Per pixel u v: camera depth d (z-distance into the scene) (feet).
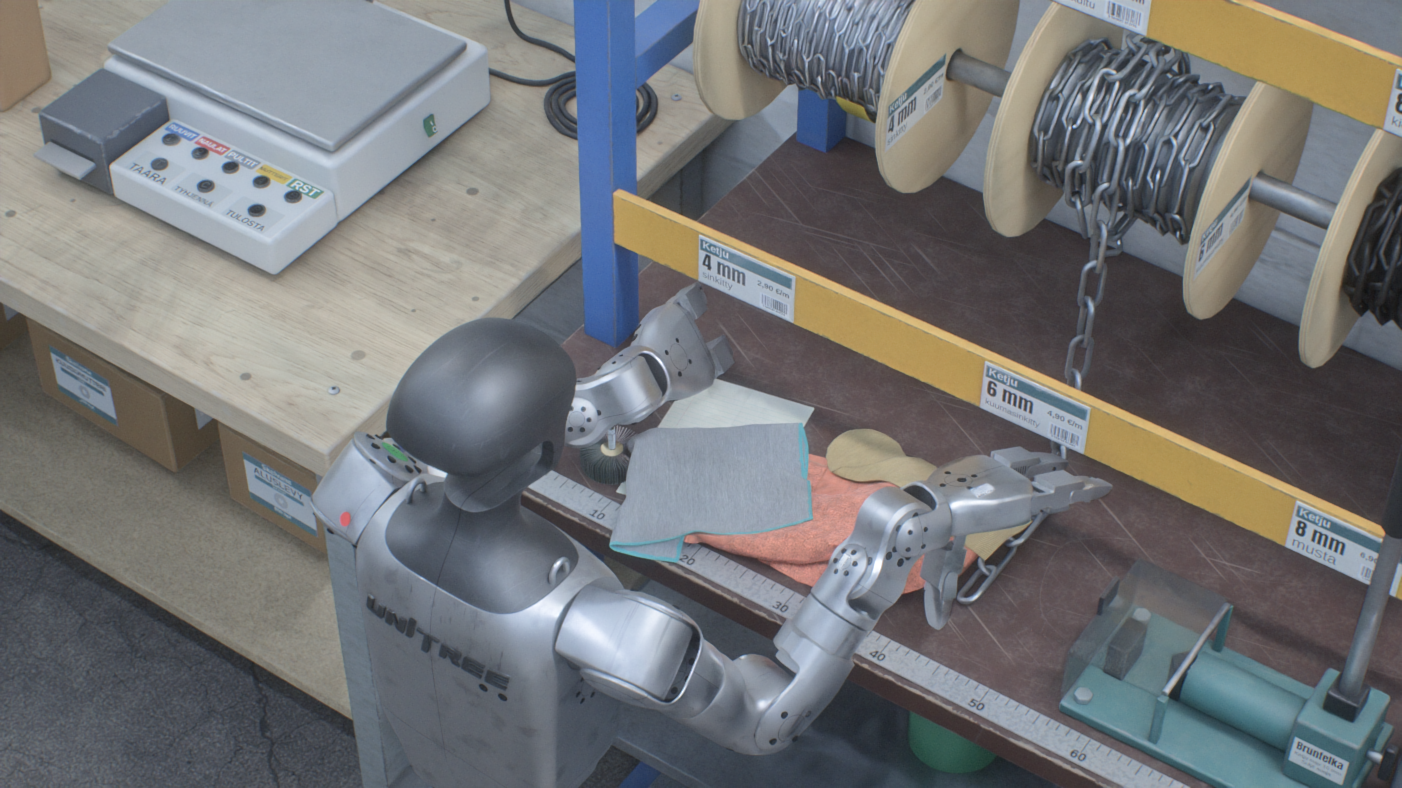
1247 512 6.746
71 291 8.149
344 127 8.202
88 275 8.209
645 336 7.333
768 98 7.713
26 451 10.722
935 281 8.219
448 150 8.712
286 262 8.159
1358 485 7.541
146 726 10.570
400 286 8.175
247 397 7.780
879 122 6.953
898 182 7.212
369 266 8.249
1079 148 6.787
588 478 7.535
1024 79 6.739
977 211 8.491
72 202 8.495
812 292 7.257
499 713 6.356
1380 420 7.755
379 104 8.296
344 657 8.663
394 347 7.957
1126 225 7.219
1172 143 6.707
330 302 8.114
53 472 10.629
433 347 5.934
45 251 8.300
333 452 7.639
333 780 10.378
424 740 6.739
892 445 7.639
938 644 7.062
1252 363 7.943
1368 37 7.272
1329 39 5.674
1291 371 7.918
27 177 8.599
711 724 6.418
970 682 6.952
